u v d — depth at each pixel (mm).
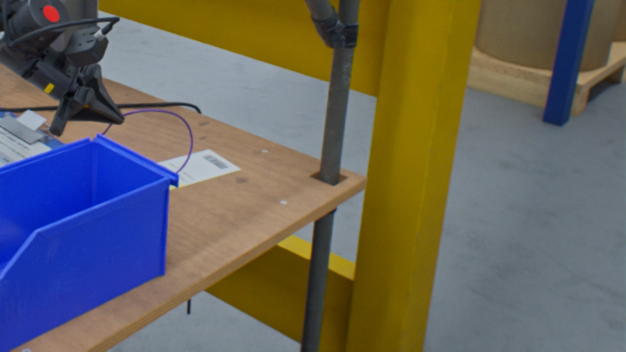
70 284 940
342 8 1196
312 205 1208
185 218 1165
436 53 1338
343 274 1579
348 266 1604
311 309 1351
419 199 1414
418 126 1386
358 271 1526
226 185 1255
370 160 1460
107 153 1076
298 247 1658
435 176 1422
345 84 1229
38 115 1401
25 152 1326
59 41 1527
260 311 1734
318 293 1340
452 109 1402
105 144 1081
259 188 1249
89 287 962
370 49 1451
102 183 1096
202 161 1321
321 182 1272
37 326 924
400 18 1366
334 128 1250
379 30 1433
